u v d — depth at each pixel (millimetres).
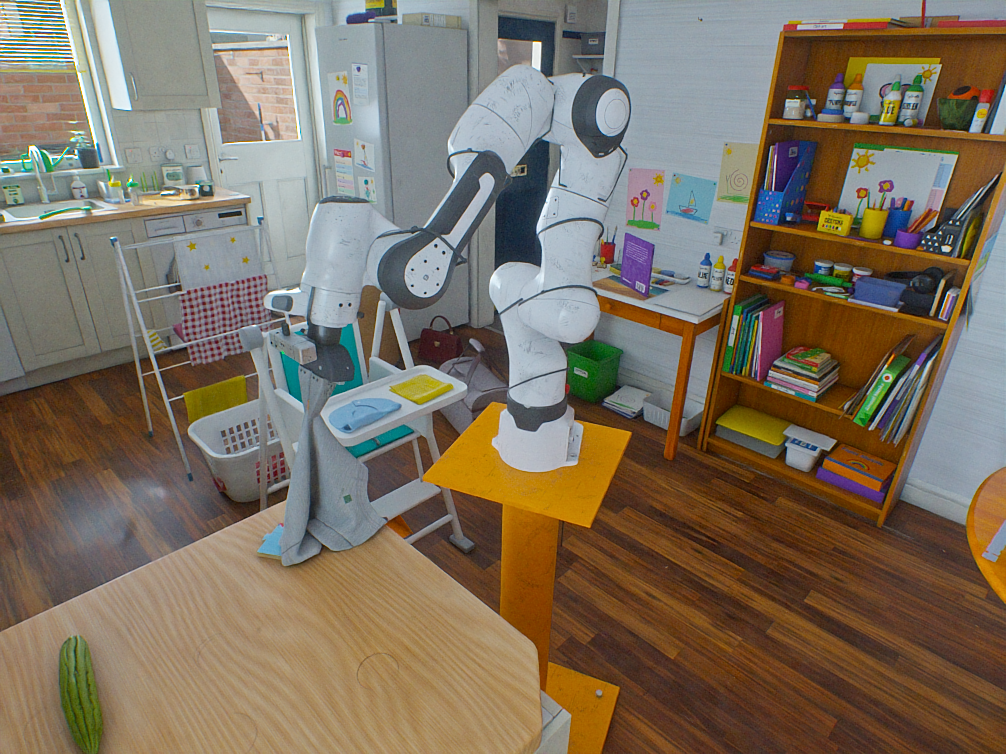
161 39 3425
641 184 3074
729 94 2643
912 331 2407
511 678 790
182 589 912
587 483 1182
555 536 1335
